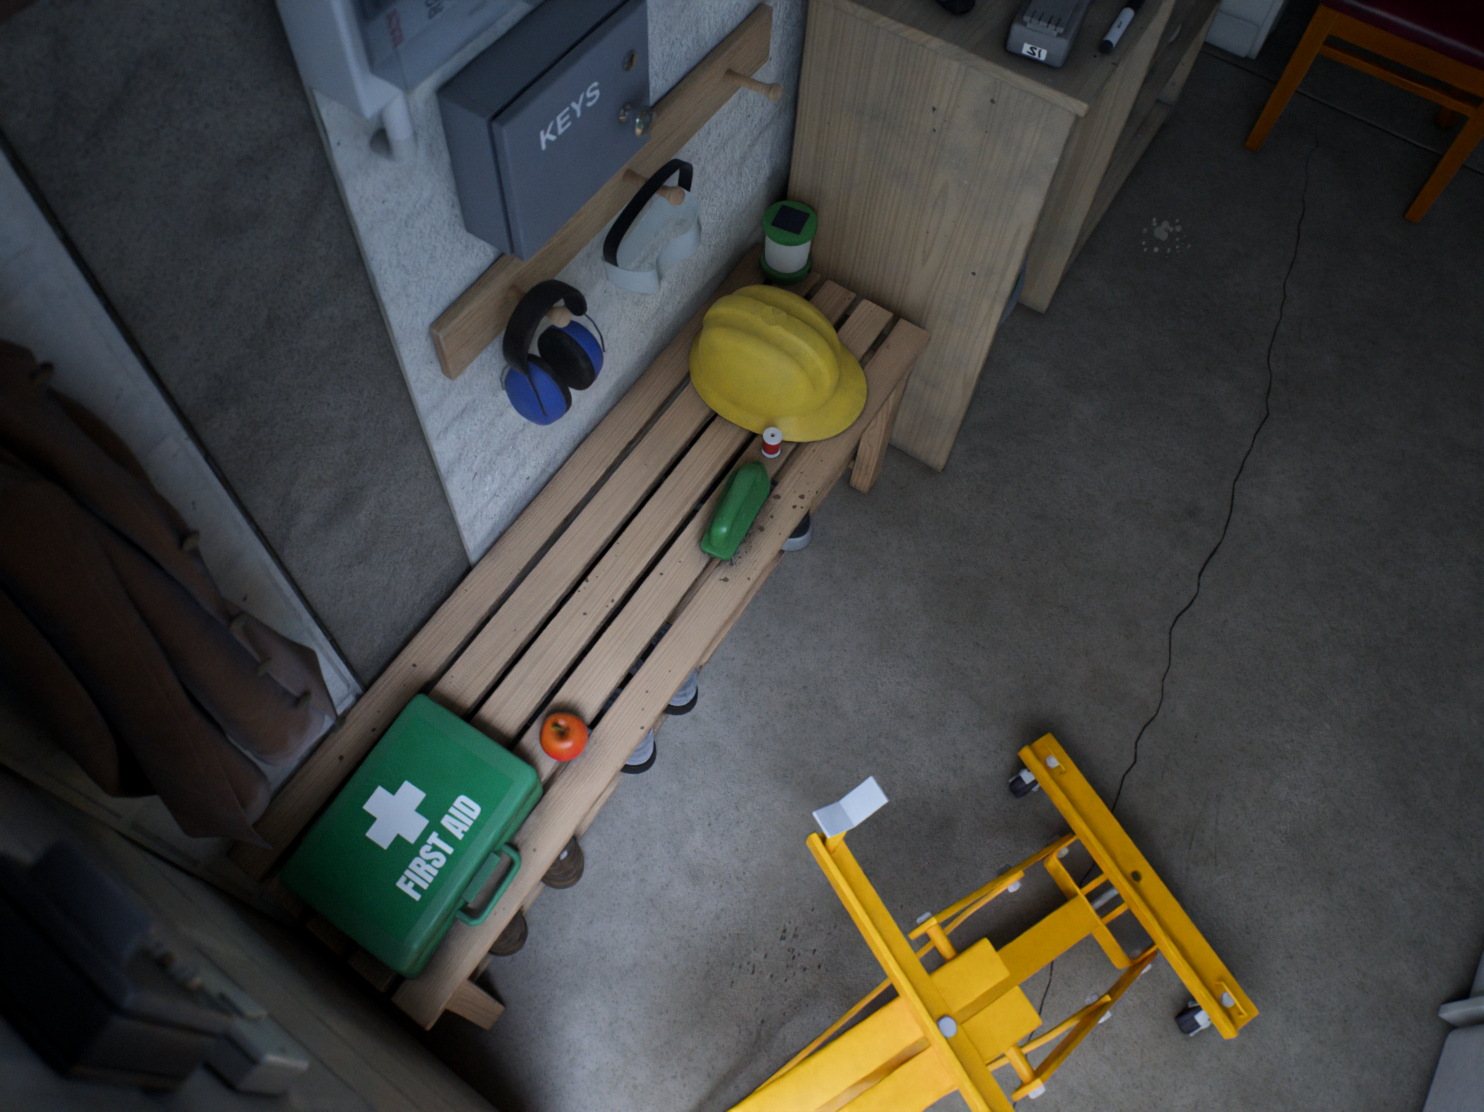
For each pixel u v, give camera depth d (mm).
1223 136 2724
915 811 1866
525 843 1414
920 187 1706
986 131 1554
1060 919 1690
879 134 1679
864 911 1305
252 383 1043
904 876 1809
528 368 1297
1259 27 2812
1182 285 2470
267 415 1085
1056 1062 1289
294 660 1026
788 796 1881
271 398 1077
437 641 1560
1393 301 2447
